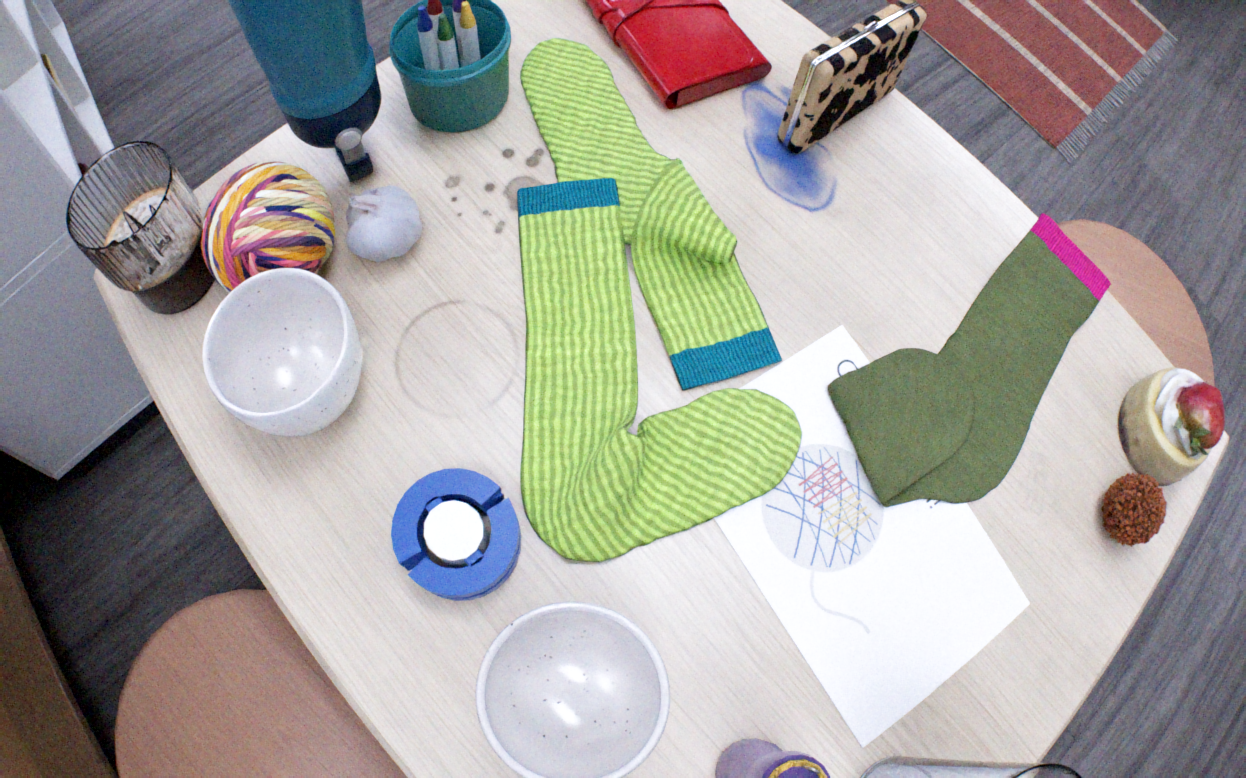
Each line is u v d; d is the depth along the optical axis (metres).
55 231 0.639
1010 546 0.429
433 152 0.530
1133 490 0.406
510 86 0.555
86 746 0.671
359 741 0.580
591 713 0.385
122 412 0.916
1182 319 0.757
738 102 0.554
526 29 0.579
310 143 0.467
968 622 0.411
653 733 0.328
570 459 0.442
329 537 0.425
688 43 0.547
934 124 0.556
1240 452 1.005
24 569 0.894
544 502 0.431
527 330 0.470
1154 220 1.182
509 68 0.562
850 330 0.483
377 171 0.523
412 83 0.490
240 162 0.527
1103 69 1.328
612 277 0.487
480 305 0.484
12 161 0.543
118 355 0.837
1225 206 1.213
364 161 0.490
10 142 0.528
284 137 0.535
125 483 0.955
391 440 0.449
